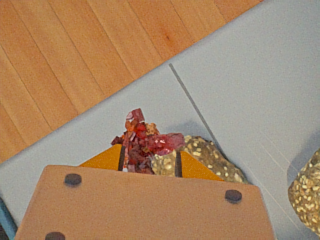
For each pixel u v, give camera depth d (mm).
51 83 1435
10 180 625
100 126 584
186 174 256
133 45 1358
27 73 1448
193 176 255
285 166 541
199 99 550
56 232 176
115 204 199
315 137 528
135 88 565
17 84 1461
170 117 562
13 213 633
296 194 517
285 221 552
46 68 1431
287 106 529
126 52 1367
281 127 535
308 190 508
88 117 585
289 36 516
